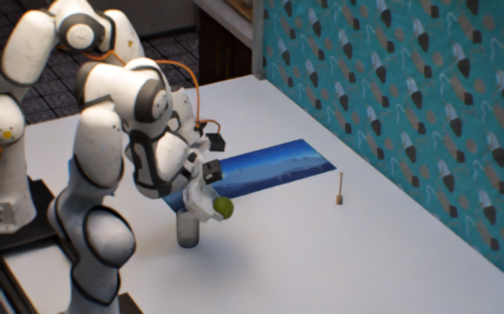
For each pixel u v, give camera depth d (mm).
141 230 3382
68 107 5905
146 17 6517
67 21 3015
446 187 3391
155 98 2588
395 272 3236
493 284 3201
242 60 4705
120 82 2597
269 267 3241
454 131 3292
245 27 4625
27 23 3053
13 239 3248
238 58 4734
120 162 2630
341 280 3198
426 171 3462
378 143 3660
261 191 3578
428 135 3409
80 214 2674
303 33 3913
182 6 6597
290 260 3272
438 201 3444
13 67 3080
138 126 2798
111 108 2594
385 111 3581
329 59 3803
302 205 3516
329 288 3166
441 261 3287
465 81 3194
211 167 3099
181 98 3314
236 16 4714
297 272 3224
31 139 3816
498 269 3262
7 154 3180
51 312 3050
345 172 3687
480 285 3196
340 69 3757
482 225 3281
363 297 3135
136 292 3130
